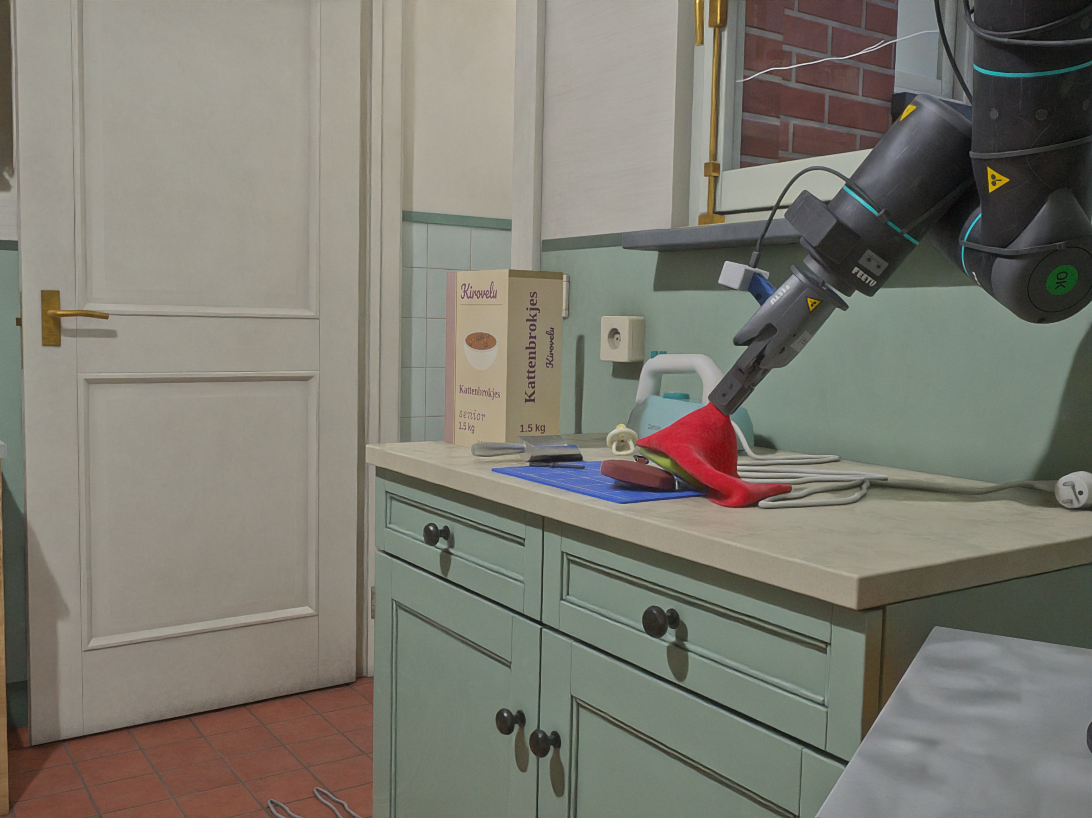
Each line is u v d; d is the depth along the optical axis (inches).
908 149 40.43
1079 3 33.38
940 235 42.67
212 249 104.84
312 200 110.42
